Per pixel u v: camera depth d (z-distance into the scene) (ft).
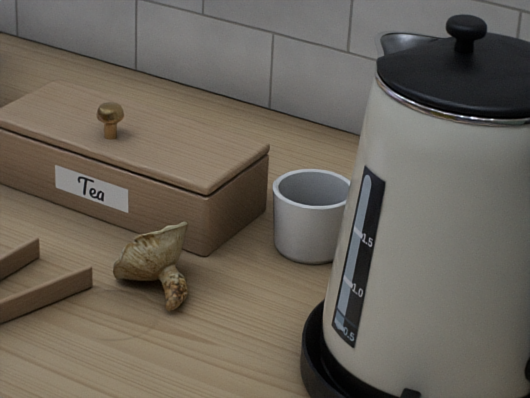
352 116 3.798
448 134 2.329
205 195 3.104
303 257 3.162
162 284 3.001
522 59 2.457
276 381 2.758
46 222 3.298
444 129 2.329
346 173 3.606
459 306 2.443
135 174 3.195
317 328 2.833
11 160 3.401
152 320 2.937
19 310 2.908
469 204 2.365
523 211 2.384
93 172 3.261
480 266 2.410
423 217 2.401
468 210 2.369
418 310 2.467
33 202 3.385
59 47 4.288
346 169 3.627
